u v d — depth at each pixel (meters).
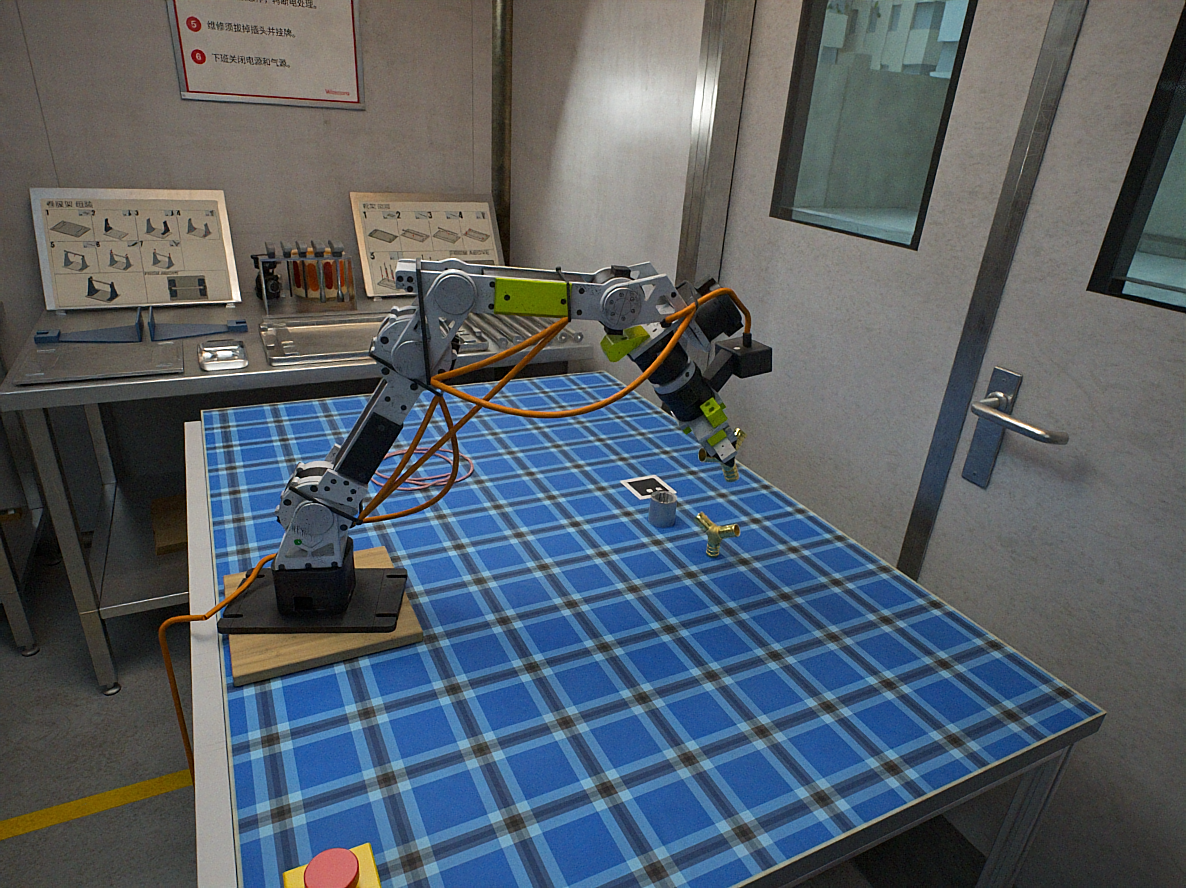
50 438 1.547
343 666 0.887
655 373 0.897
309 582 0.905
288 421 1.525
